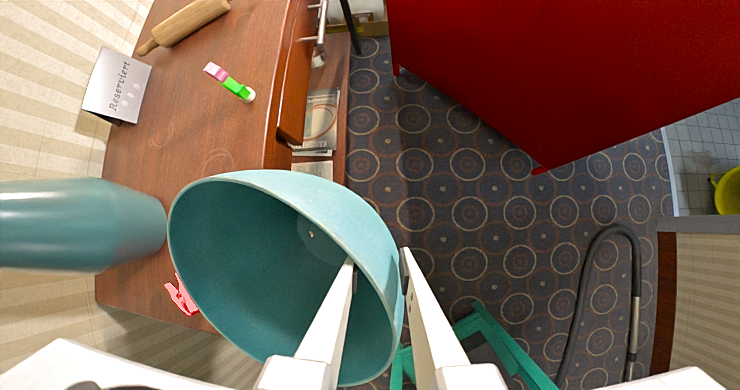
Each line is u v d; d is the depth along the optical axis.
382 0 1.115
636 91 0.375
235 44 0.331
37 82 0.230
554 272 0.949
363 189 1.094
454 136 1.078
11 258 0.132
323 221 0.112
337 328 0.067
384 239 0.147
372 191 1.088
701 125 0.916
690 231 0.726
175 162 0.315
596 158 0.984
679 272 0.764
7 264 0.131
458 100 0.953
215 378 0.566
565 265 0.946
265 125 0.304
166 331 0.448
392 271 0.132
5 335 0.186
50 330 0.238
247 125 0.307
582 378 0.855
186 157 0.314
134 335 0.371
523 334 0.928
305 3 0.395
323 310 0.075
